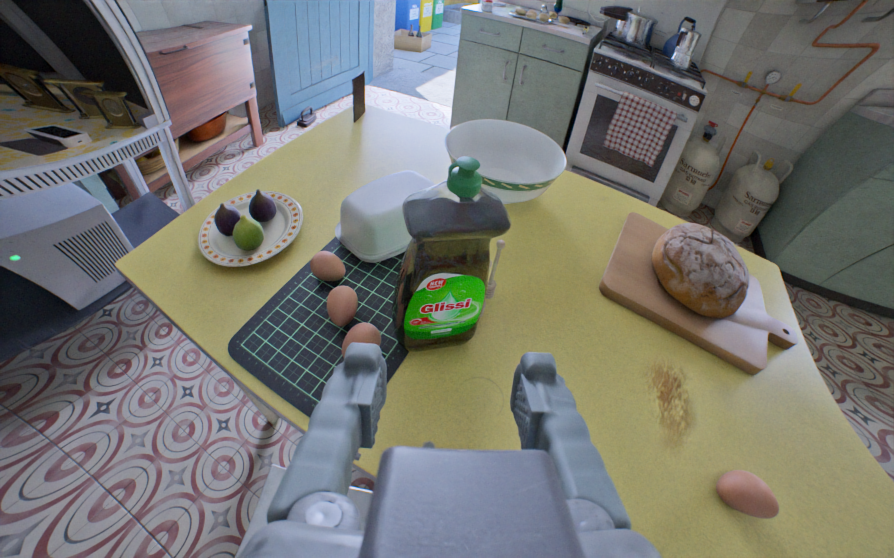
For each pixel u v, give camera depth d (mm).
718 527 345
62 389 1027
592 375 488
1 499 860
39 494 860
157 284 509
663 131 1575
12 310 980
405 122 955
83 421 968
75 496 854
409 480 54
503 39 1801
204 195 1827
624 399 463
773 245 1775
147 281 510
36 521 829
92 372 1070
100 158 818
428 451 62
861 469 412
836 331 1566
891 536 372
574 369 494
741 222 1906
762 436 423
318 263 531
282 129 2391
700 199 2033
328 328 500
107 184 1653
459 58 1979
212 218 608
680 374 493
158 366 1121
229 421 1039
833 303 1718
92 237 956
